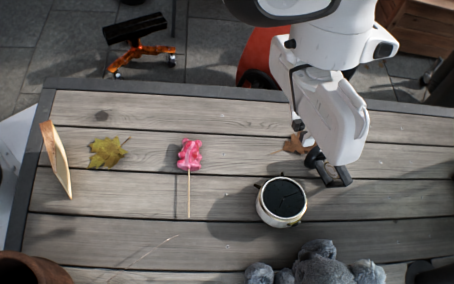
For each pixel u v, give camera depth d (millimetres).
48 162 638
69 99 714
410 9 1762
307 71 419
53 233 574
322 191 698
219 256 603
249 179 687
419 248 664
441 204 725
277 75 498
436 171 770
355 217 679
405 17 1814
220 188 668
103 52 1736
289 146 738
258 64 1184
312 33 346
